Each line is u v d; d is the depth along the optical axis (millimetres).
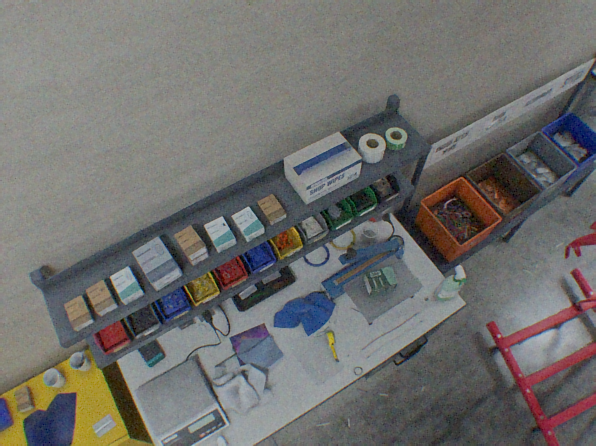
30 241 1364
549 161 2969
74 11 917
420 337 2013
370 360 1938
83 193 1344
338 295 2068
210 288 1742
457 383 2746
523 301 3010
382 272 1960
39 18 884
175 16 1067
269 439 2599
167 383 1809
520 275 3109
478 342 2875
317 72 1512
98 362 1612
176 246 1527
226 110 1418
